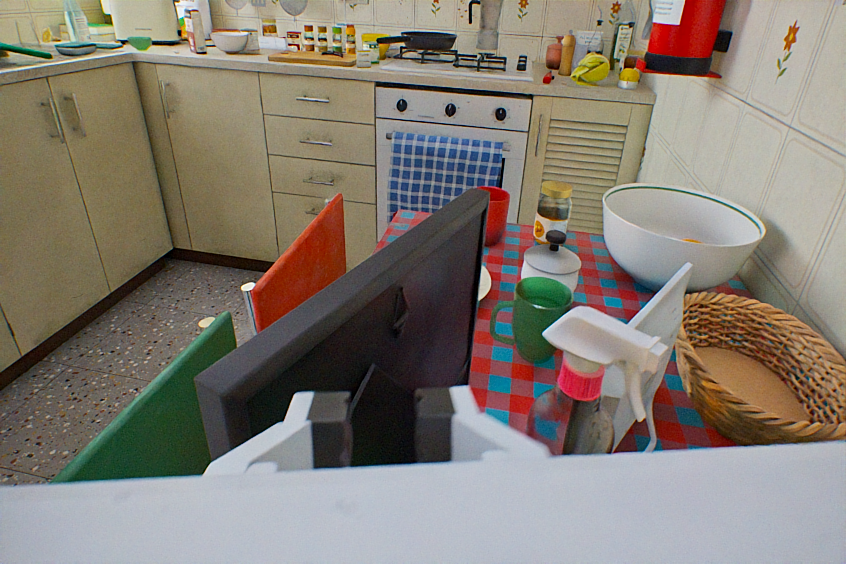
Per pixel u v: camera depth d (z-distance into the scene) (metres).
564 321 0.356
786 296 0.772
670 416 0.601
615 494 0.074
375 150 1.936
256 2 2.304
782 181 0.821
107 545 0.064
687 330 0.713
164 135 2.085
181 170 2.143
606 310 0.795
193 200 2.199
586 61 1.724
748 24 1.018
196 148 2.082
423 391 0.128
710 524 0.069
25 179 1.584
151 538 0.065
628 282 0.876
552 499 0.073
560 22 2.133
